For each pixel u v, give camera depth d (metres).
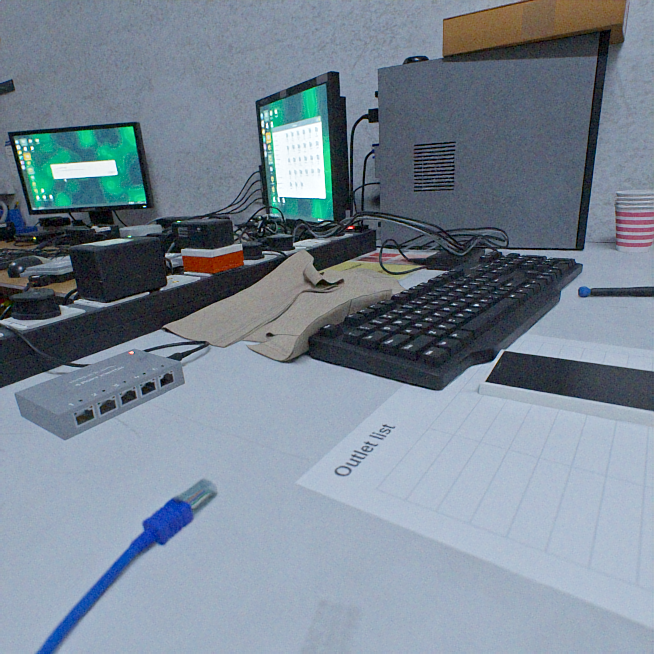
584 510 0.227
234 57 1.254
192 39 1.312
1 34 1.811
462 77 0.825
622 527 0.215
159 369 0.377
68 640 0.179
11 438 0.327
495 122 0.823
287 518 0.235
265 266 0.680
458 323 0.428
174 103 1.424
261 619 0.182
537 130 0.798
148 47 1.412
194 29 1.298
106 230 1.362
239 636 0.176
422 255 0.853
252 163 1.329
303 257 0.703
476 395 0.344
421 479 0.256
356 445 0.292
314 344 0.421
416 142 0.896
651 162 0.835
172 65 1.382
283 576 0.201
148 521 0.224
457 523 0.224
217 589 0.197
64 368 0.446
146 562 0.213
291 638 0.174
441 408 0.329
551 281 0.576
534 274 0.592
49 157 1.480
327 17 1.080
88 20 1.520
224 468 0.278
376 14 1.018
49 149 1.472
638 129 0.831
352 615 0.182
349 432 0.307
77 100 1.677
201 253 0.603
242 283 0.645
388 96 0.893
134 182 1.476
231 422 0.329
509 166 0.835
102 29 1.497
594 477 0.249
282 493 0.253
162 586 0.200
